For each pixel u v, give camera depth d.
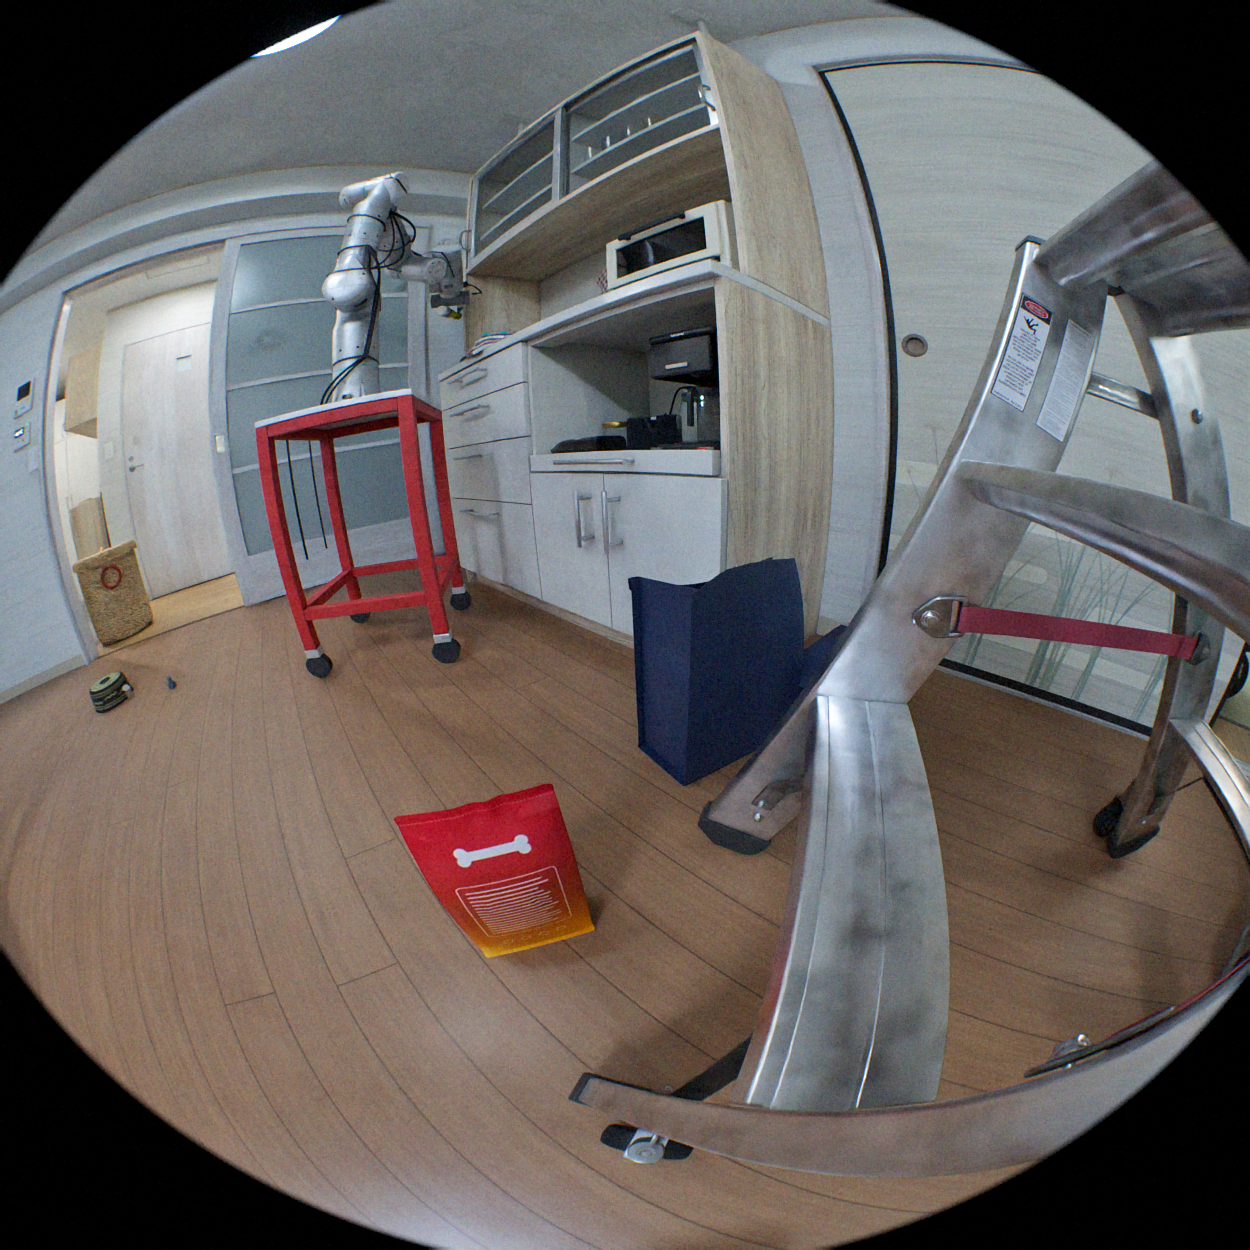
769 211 0.568
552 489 1.056
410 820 0.298
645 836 0.559
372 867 0.476
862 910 0.179
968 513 0.281
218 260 1.136
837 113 0.410
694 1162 0.117
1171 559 0.073
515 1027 0.283
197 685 0.909
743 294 0.600
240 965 0.258
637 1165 0.117
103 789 0.439
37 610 0.716
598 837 0.559
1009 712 0.730
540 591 1.258
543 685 0.957
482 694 0.923
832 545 1.048
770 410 0.739
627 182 0.685
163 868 0.347
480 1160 0.104
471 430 1.279
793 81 0.361
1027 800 0.499
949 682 0.871
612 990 0.336
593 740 0.772
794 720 0.411
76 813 0.337
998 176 0.297
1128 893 0.248
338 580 1.146
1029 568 0.716
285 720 0.795
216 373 1.114
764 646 0.634
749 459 0.736
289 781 0.617
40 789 0.316
